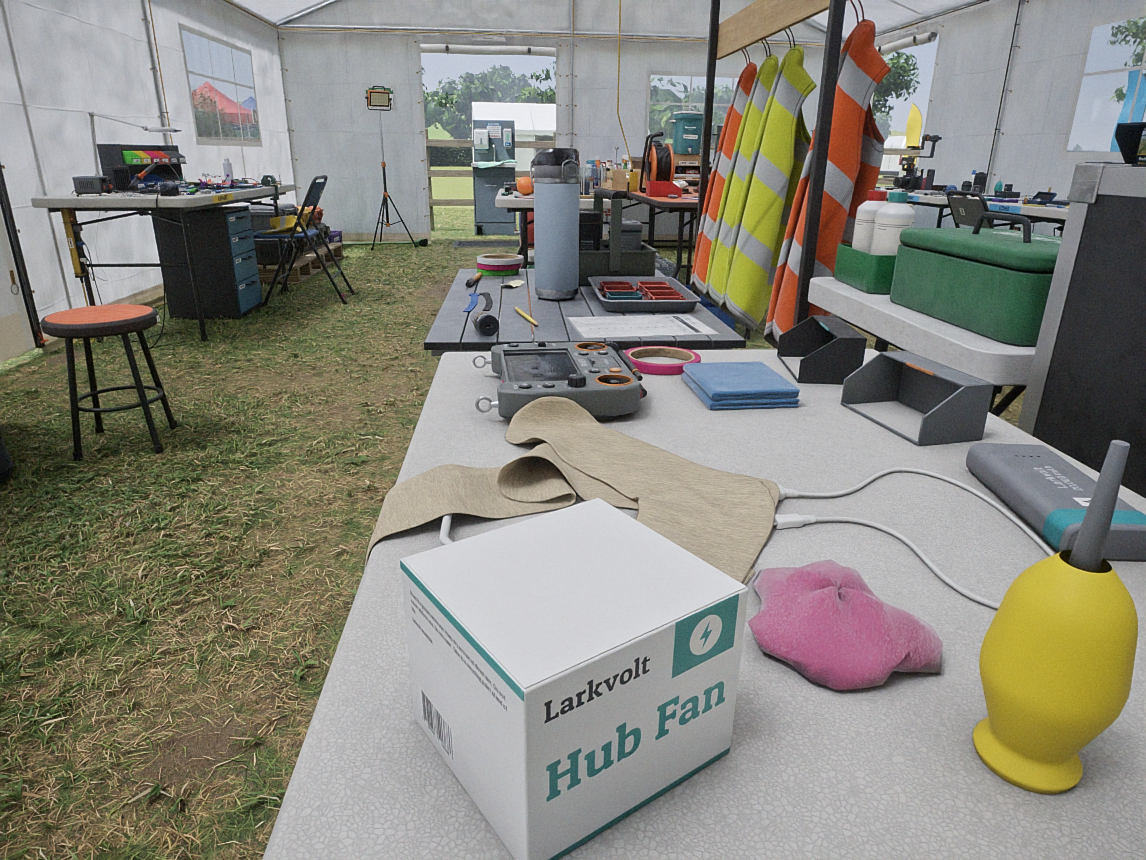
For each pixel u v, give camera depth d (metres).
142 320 2.303
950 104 5.998
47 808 1.099
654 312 1.225
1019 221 1.022
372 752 0.316
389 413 2.828
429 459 0.622
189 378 3.177
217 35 5.813
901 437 0.688
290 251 5.529
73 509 2.032
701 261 2.351
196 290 3.764
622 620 0.266
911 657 0.361
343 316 4.434
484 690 0.257
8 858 1.019
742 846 0.275
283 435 2.592
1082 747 0.292
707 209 2.366
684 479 0.580
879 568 0.466
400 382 3.213
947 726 0.335
